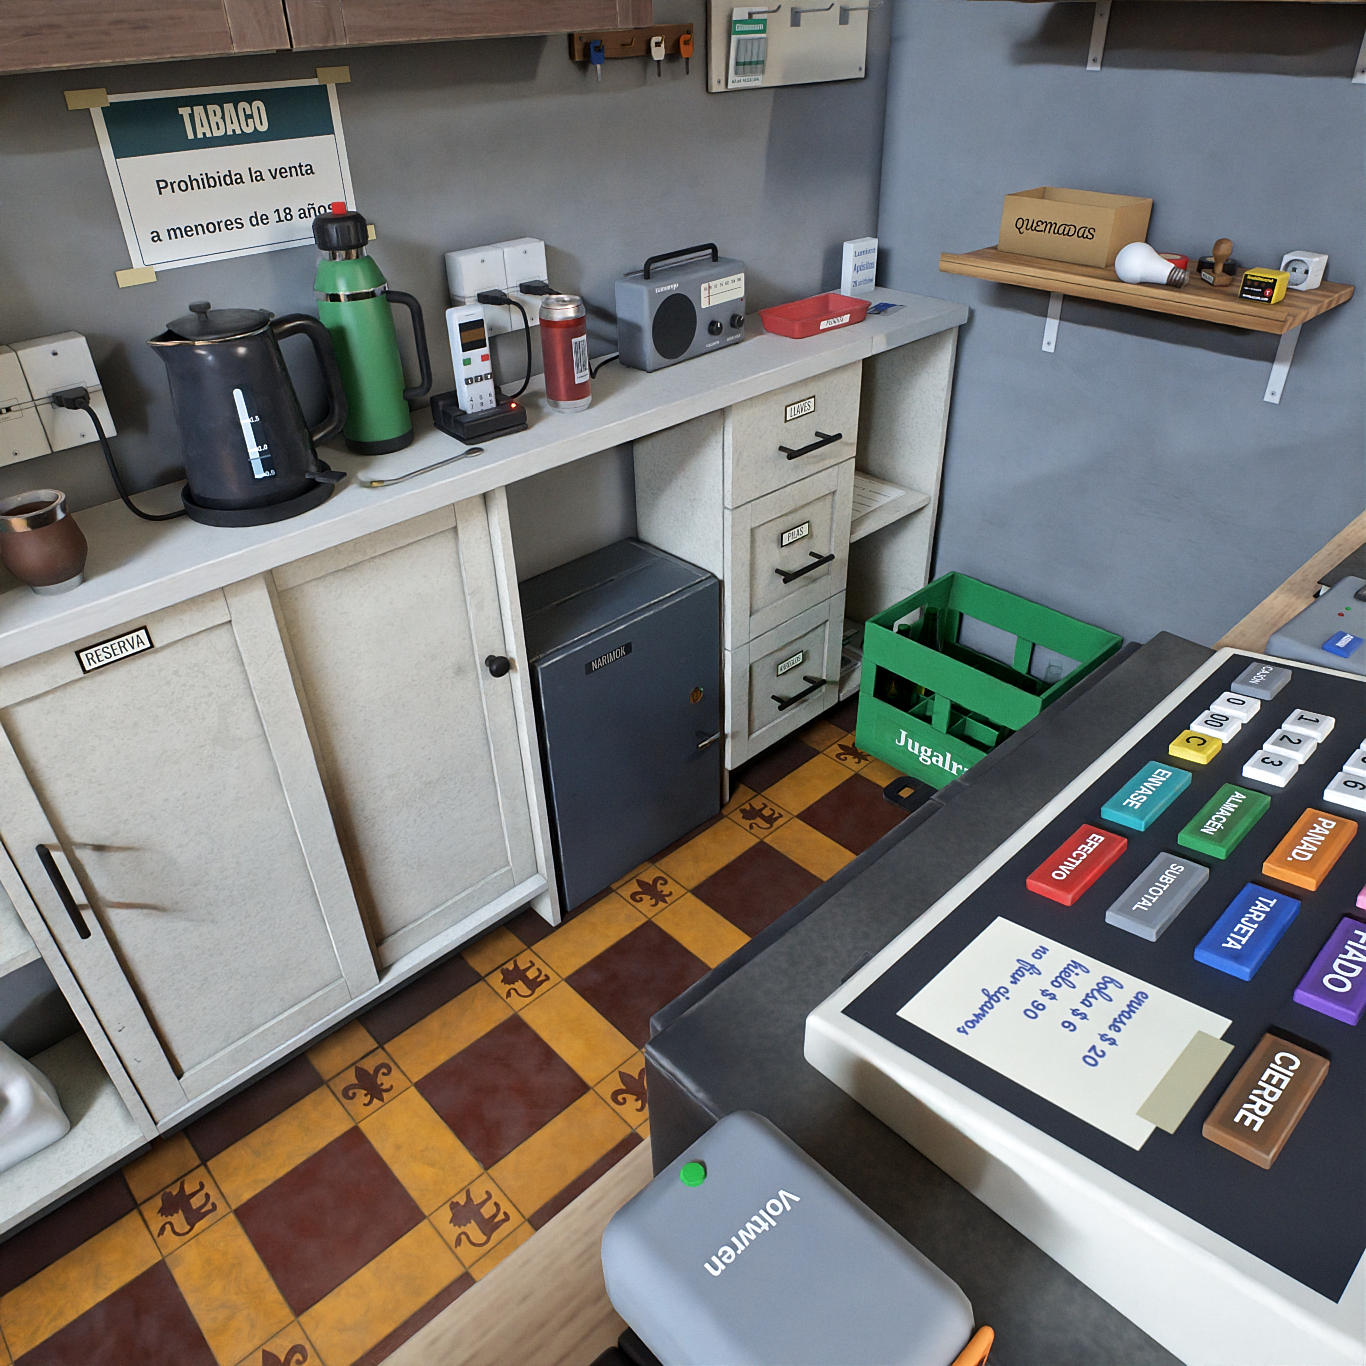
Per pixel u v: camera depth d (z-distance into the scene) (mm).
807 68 1781
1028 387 1997
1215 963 382
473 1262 1371
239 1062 1483
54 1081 1483
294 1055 1646
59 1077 1488
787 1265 275
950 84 1862
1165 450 1847
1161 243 1707
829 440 1787
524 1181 1466
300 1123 1550
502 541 1435
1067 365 1920
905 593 2359
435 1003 1731
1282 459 1705
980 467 2153
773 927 479
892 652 2087
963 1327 264
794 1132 384
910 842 513
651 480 1873
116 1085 1346
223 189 1235
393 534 1338
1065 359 1918
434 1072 1620
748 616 1902
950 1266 341
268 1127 1545
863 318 1865
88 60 914
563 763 1718
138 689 1167
